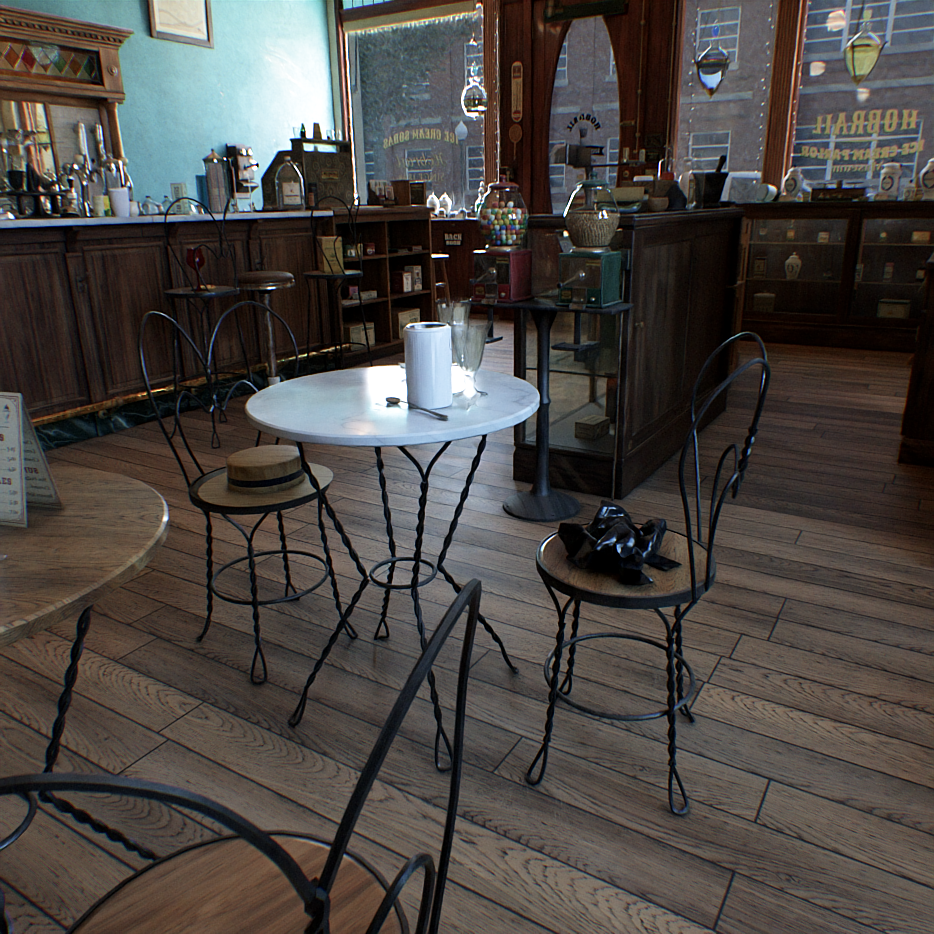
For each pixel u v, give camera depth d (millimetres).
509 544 2687
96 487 1122
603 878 1361
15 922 1298
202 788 1588
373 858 1411
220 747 1708
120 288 4029
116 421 4117
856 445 3674
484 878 1365
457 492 3175
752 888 1336
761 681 1904
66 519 1009
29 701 1879
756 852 1409
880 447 3638
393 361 5807
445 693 1880
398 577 2465
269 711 1826
